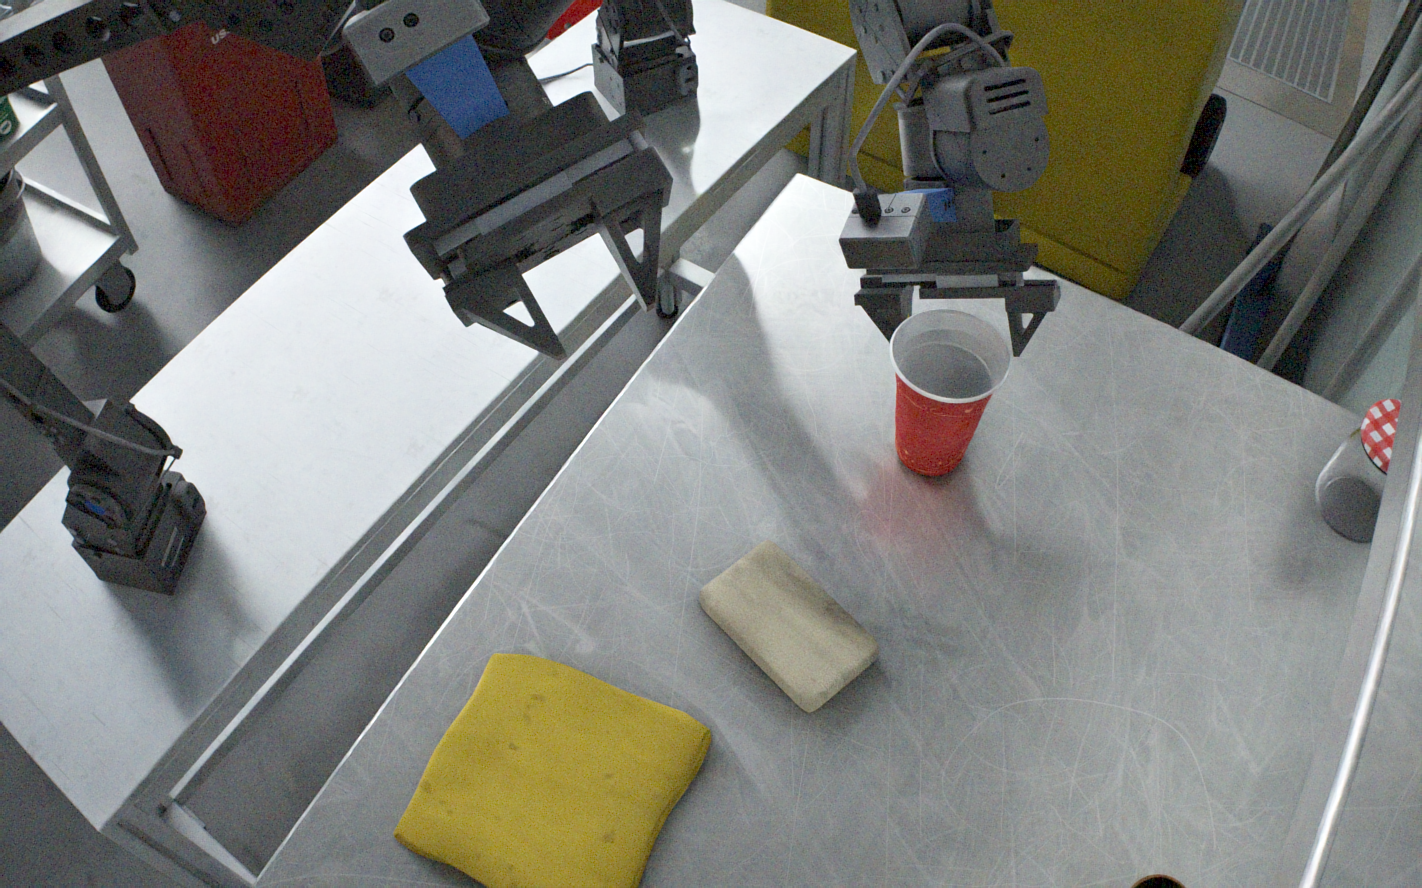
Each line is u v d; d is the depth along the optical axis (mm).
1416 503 214
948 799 708
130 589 1010
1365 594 219
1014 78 645
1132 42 1690
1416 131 1232
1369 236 1673
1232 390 883
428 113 461
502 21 430
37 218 2108
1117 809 700
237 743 1551
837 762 723
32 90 1774
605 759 712
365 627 1770
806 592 765
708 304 931
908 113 720
